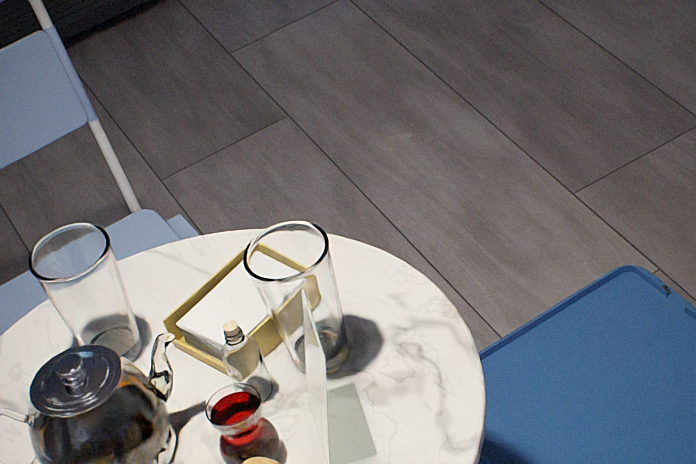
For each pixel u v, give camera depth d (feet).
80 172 10.658
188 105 10.965
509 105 10.199
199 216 10.039
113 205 10.313
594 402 6.823
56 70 7.290
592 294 7.303
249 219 9.911
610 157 9.612
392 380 5.218
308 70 10.967
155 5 12.029
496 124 10.083
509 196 9.546
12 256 10.146
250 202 10.034
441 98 10.407
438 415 5.062
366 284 5.585
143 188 10.379
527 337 7.190
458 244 9.329
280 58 11.148
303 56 11.105
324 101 10.660
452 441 4.970
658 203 9.221
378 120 10.378
